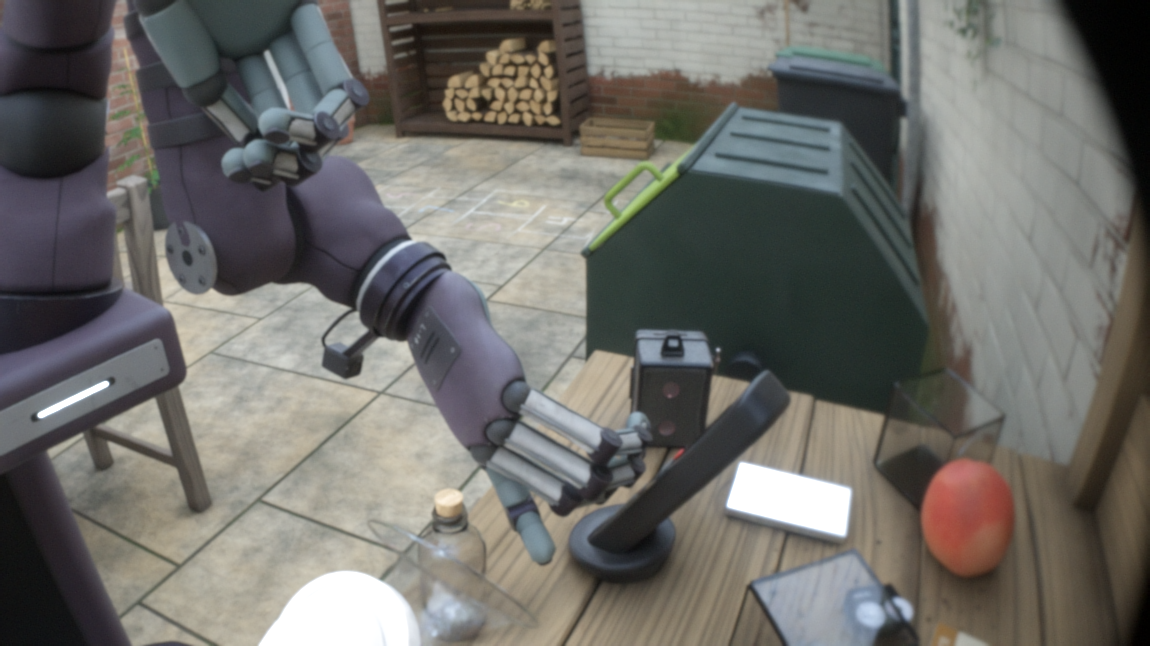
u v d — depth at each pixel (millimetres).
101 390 637
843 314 791
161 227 4432
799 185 767
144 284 1683
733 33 4104
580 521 502
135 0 312
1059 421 582
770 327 870
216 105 354
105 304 670
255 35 334
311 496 2040
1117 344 321
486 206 3919
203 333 3047
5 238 610
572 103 4798
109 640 1101
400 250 447
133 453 2360
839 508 454
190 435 1952
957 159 1348
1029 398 714
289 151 310
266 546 1893
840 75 1912
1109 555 313
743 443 345
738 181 807
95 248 653
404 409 2336
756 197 801
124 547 1967
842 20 3537
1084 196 516
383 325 453
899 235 871
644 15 4442
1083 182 510
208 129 397
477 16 4738
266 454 2244
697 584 443
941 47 1460
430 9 5427
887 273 725
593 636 429
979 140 1094
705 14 4158
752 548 457
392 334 460
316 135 303
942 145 1572
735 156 876
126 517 2079
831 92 1931
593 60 4872
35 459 938
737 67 4221
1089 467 357
